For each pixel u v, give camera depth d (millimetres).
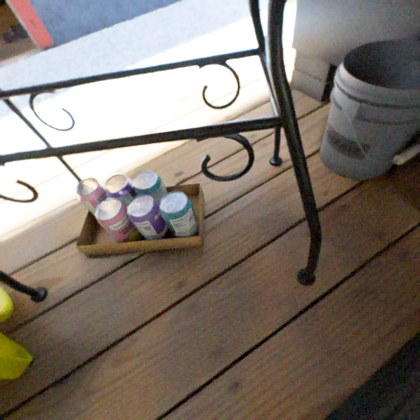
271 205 575
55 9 1411
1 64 1461
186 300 473
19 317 504
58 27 1469
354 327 406
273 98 275
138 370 416
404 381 353
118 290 507
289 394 368
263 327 426
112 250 543
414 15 467
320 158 640
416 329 392
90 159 788
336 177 595
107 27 1592
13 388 429
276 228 537
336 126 518
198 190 608
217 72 1009
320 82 741
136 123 869
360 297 431
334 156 567
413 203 513
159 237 523
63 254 581
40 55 1477
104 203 492
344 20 582
